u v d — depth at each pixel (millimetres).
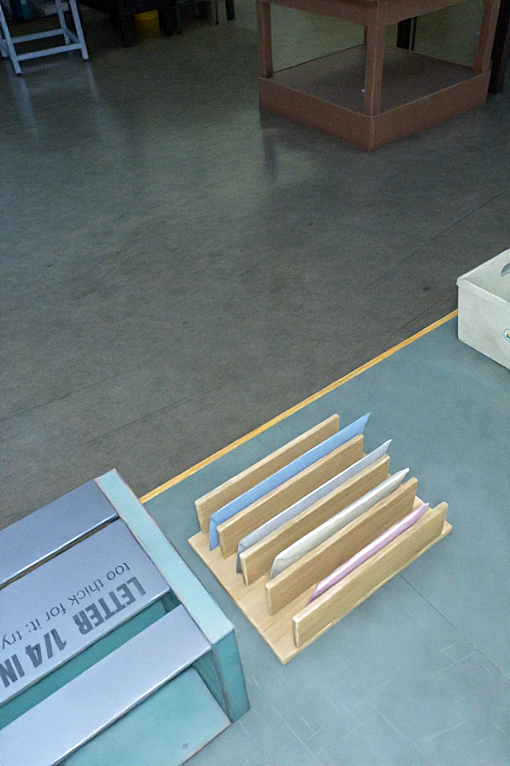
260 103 4064
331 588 649
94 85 4654
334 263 2682
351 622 696
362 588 687
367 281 2566
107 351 2352
